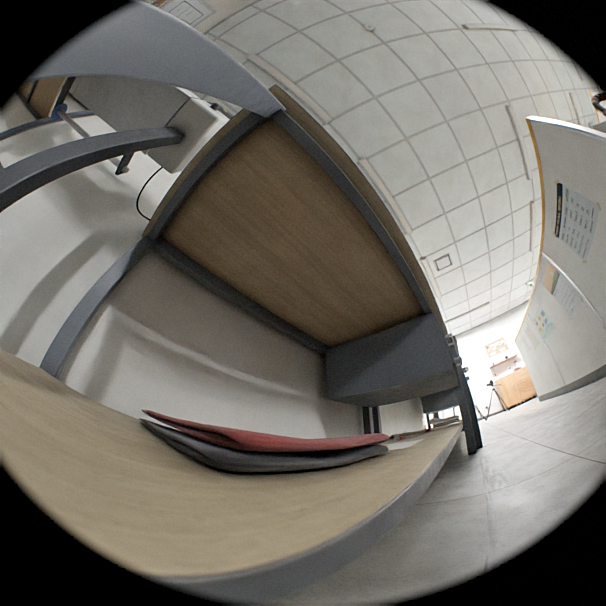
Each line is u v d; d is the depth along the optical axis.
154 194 0.664
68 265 0.307
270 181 0.451
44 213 0.234
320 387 0.936
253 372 0.691
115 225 0.476
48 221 0.250
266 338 0.839
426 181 1.929
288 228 0.555
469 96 0.964
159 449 0.094
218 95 0.114
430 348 0.655
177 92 0.281
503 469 0.193
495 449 0.405
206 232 0.561
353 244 0.589
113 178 0.493
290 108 0.310
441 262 2.811
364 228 0.547
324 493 0.060
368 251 0.605
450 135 1.433
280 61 0.961
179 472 0.058
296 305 0.808
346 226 0.545
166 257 0.571
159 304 0.531
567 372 0.658
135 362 0.387
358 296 0.760
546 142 0.298
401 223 2.346
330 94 1.281
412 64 0.845
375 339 0.845
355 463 0.155
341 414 0.937
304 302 0.793
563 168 0.301
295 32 0.641
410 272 0.598
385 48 0.738
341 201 0.490
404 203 2.182
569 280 0.599
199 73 0.065
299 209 0.511
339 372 0.844
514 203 1.863
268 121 0.334
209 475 0.069
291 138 0.368
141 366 0.395
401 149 1.684
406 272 0.599
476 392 3.272
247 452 0.111
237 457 0.090
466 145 1.472
